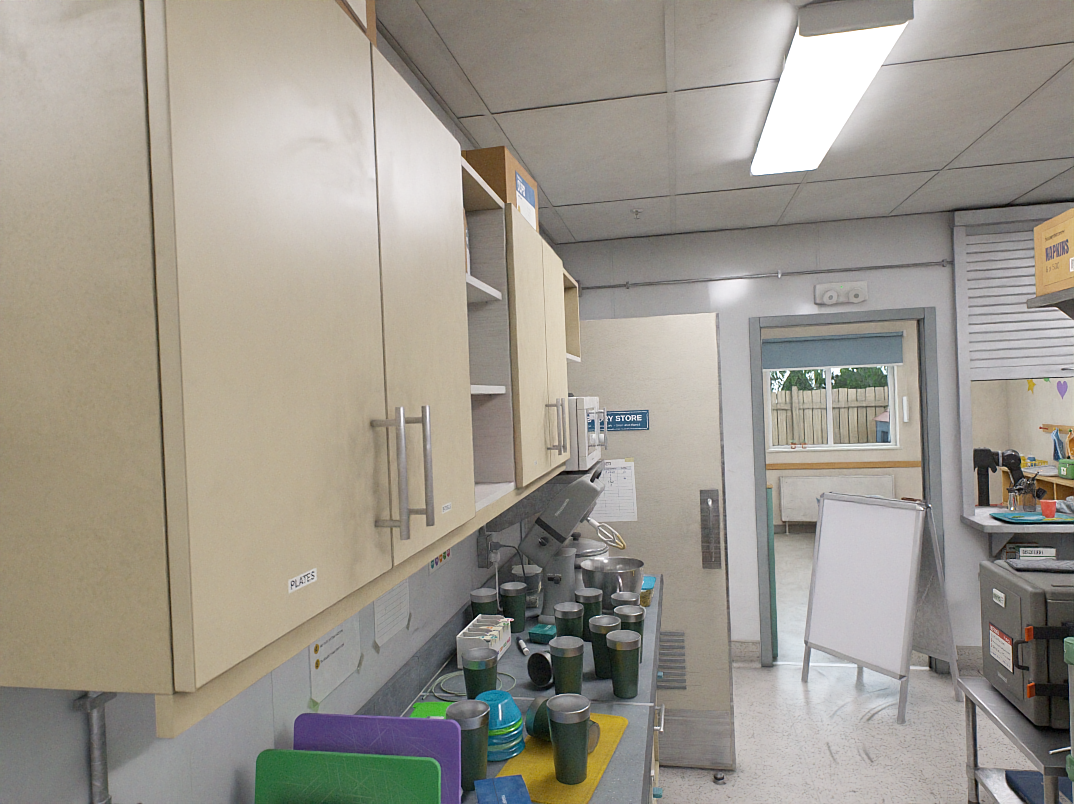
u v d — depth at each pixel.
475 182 1.517
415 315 1.062
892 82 2.274
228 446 0.609
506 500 1.651
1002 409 7.693
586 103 2.331
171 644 0.560
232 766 1.132
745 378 4.263
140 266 0.556
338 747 1.209
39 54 0.571
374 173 0.934
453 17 1.787
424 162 1.127
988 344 3.969
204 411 0.580
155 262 0.558
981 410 7.734
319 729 1.219
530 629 2.355
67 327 0.570
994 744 3.249
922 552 3.703
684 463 3.119
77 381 0.569
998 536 3.920
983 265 3.967
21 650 0.585
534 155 2.824
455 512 1.215
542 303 2.099
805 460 8.107
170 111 0.553
